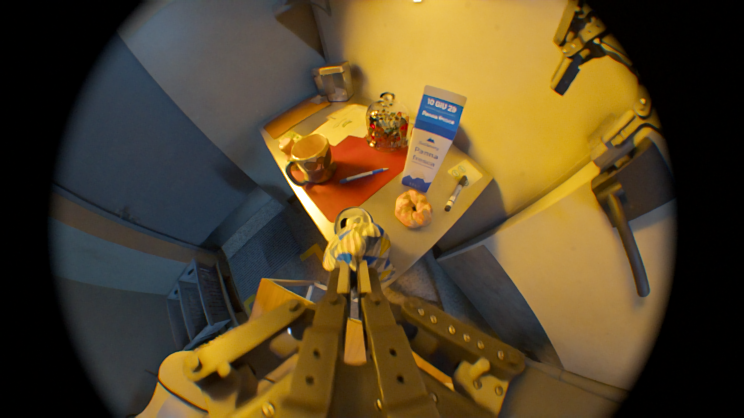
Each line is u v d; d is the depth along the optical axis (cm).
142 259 42.5
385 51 32.3
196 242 95.6
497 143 29.3
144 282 47.5
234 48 25.9
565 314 19.8
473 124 31.8
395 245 32.3
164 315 58.9
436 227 32.6
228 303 88.8
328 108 56.1
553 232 20.3
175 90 20.8
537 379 30.8
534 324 35.1
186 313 65.1
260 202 126.8
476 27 11.0
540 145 18.8
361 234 11.9
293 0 17.2
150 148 30.9
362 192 37.6
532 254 28.8
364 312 6.2
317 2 22.6
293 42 38.6
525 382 36.2
